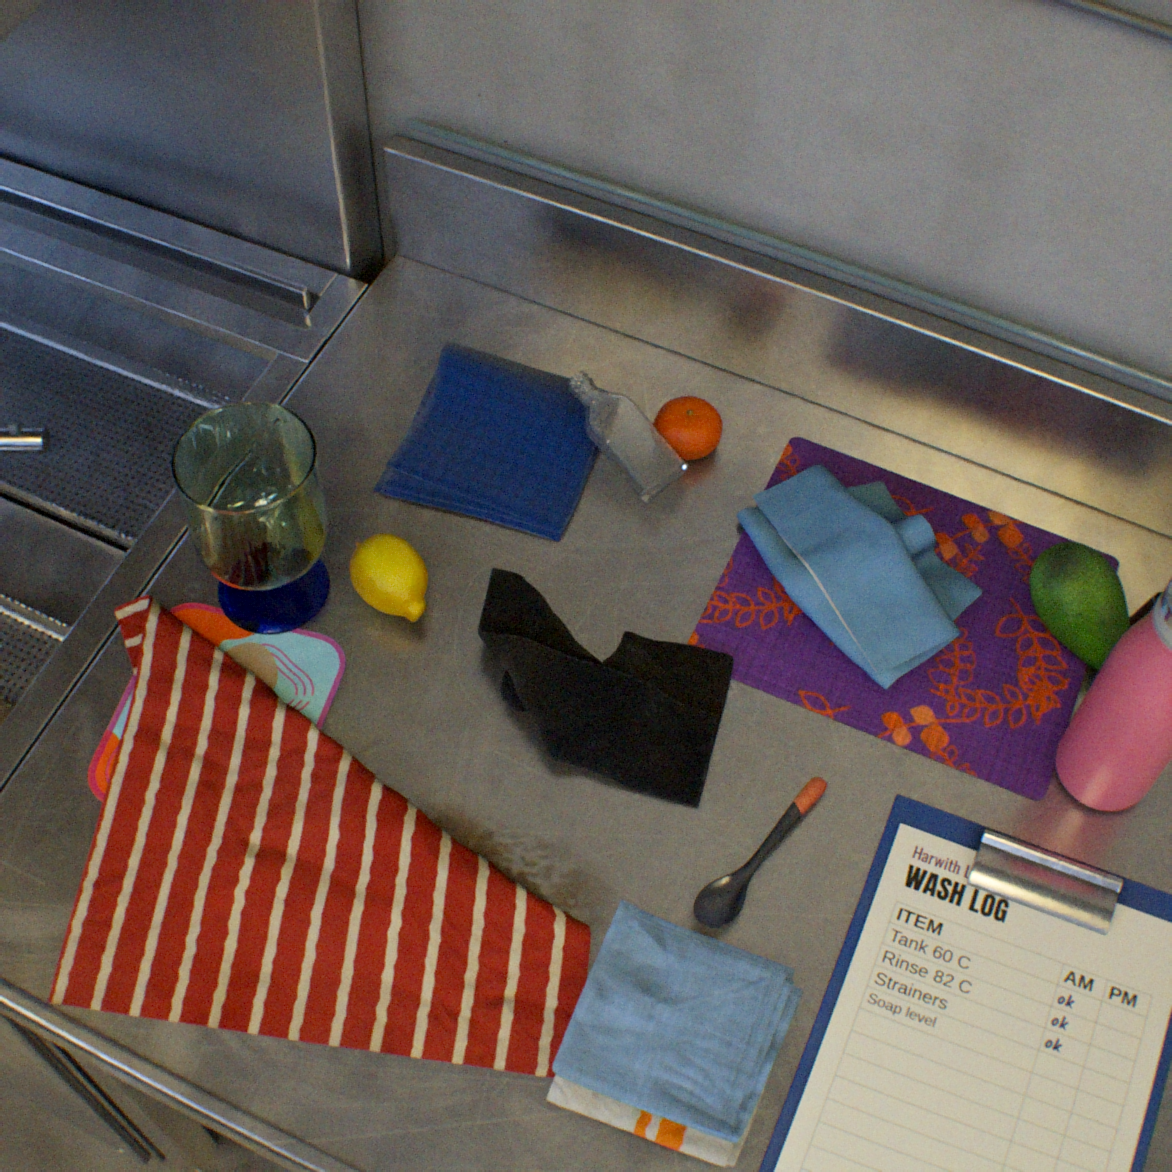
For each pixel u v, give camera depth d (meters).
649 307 1.248
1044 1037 0.962
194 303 1.300
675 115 1.108
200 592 1.141
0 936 0.989
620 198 1.198
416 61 1.175
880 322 1.149
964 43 0.955
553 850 1.035
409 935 0.987
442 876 0.999
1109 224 1.013
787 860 1.034
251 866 1.015
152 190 1.353
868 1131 0.929
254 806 1.042
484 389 1.220
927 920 1.006
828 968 0.992
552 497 1.187
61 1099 1.467
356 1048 0.956
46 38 1.249
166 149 1.299
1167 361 1.080
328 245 1.308
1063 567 1.083
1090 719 0.998
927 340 1.142
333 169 1.229
